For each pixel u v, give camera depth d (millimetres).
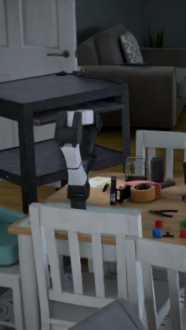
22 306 3579
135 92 7453
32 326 3380
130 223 2844
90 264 3984
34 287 3321
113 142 7331
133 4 9565
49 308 3120
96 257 2948
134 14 9622
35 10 5806
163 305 3203
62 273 3919
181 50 8375
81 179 3261
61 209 2923
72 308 3201
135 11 9646
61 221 2937
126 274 2939
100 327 2257
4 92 4284
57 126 3148
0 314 4177
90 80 4529
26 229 3216
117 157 4432
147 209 3391
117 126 7589
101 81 4490
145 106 7468
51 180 4183
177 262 2564
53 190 6079
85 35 8329
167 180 3605
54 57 5842
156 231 3079
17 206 5763
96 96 4259
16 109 4036
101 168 4377
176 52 8369
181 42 9808
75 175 3248
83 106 4317
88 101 4432
